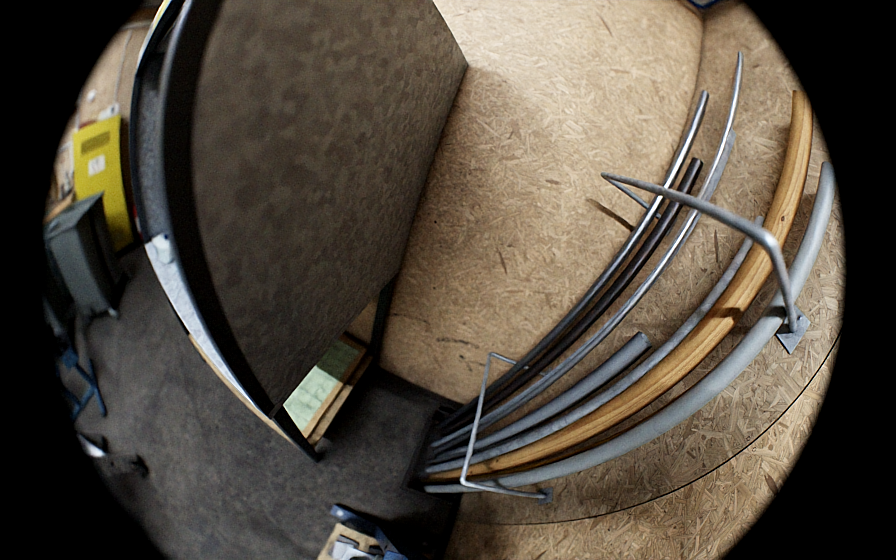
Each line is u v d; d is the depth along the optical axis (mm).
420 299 958
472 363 1057
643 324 437
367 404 1151
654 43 263
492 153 632
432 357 1113
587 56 395
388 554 204
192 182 101
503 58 478
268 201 200
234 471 489
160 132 53
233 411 735
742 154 154
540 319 844
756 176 124
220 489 361
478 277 837
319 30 123
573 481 353
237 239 176
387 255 696
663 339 349
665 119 389
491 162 645
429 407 1267
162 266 385
